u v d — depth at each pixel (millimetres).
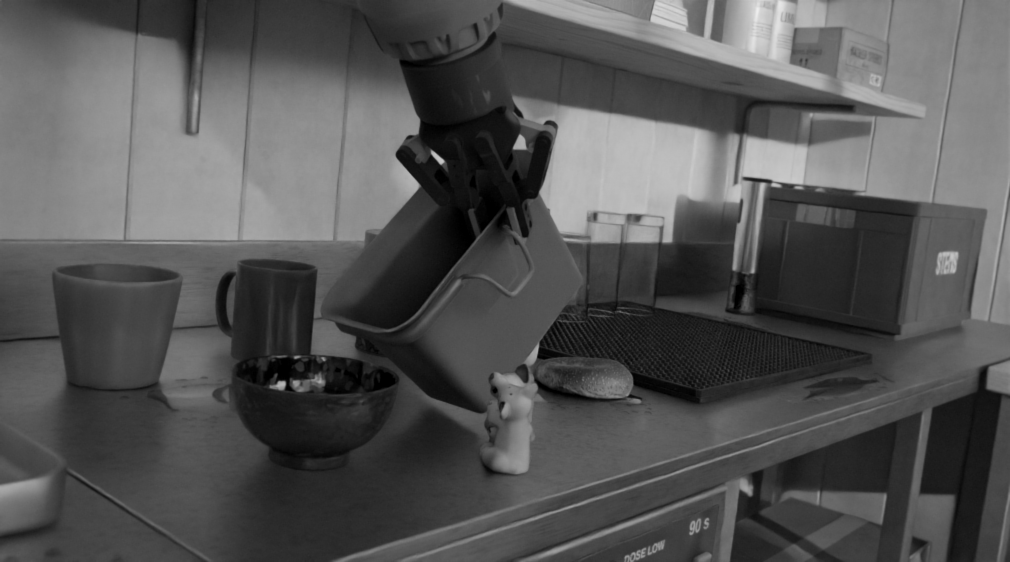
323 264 1254
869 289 1612
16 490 534
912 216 1564
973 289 1878
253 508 616
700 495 877
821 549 1833
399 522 618
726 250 2023
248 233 1183
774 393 1109
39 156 987
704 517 881
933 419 2088
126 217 1070
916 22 2096
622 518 773
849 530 1951
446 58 703
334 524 604
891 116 2051
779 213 1708
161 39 1063
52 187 1001
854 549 1853
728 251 2030
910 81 2106
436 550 616
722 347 1310
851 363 1311
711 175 1964
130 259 1059
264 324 979
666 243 1850
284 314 982
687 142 1879
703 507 881
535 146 747
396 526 611
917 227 1564
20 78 962
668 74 1656
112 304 818
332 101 1245
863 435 2188
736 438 901
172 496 621
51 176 999
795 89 1683
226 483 654
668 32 1294
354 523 609
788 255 1699
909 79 2107
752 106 1997
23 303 982
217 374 933
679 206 1893
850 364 1311
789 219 1696
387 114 1315
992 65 1998
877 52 1932
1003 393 1437
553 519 704
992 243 2004
